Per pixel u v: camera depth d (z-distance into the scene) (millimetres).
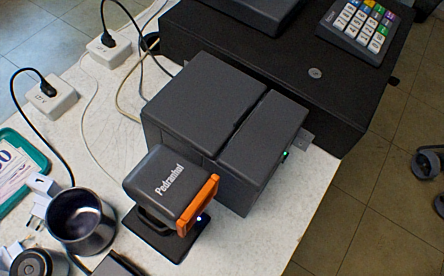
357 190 1582
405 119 1853
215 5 592
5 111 1653
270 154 406
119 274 381
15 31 1974
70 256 438
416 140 1778
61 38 1968
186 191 308
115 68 639
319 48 575
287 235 492
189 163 325
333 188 1579
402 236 1470
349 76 544
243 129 422
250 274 457
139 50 665
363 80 543
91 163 528
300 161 563
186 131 414
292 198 525
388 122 1829
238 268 460
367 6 608
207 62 479
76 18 2075
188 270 453
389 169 1662
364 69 557
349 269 1373
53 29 2006
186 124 419
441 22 2422
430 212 1547
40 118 564
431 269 1394
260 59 546
